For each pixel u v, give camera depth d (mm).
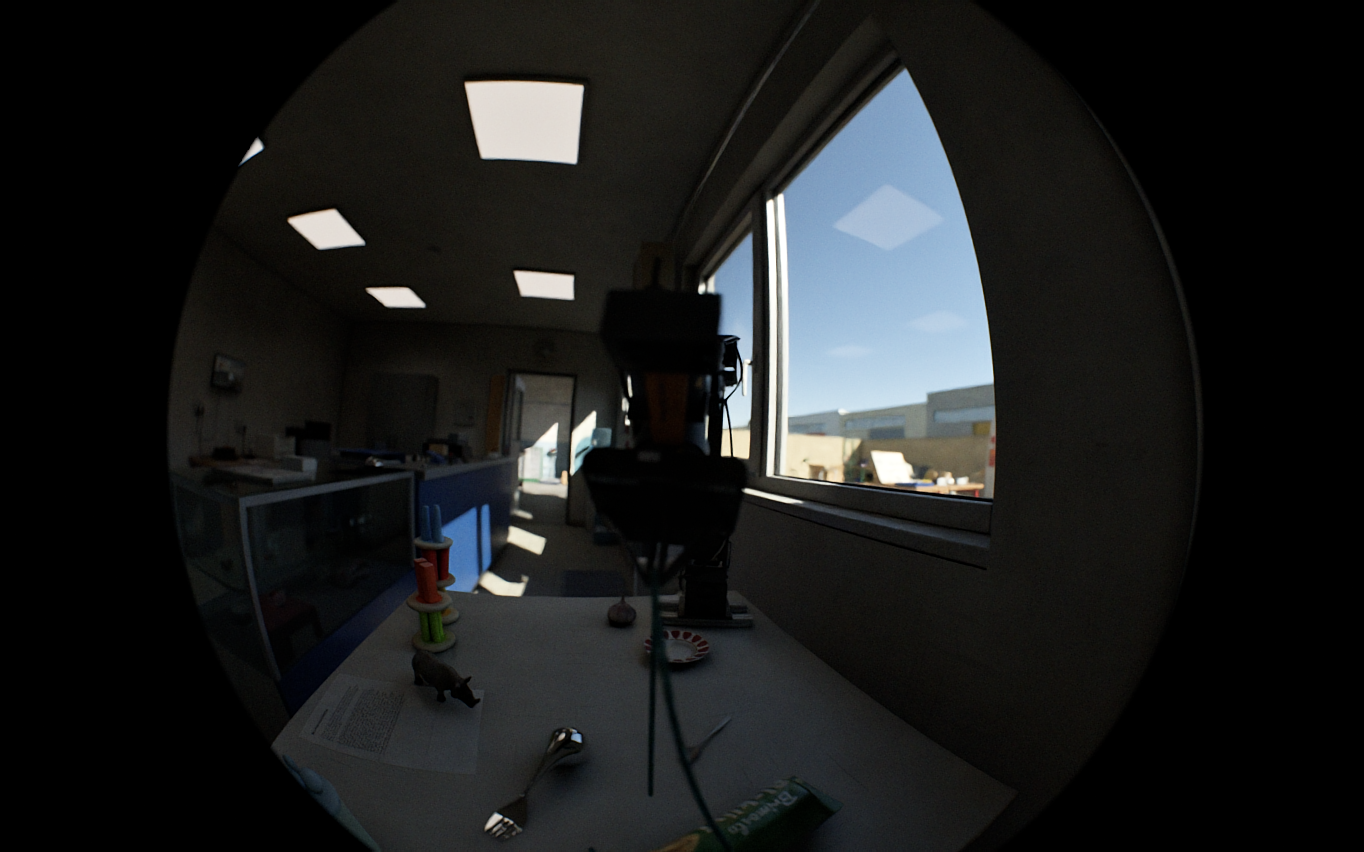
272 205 1174
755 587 1008
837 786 259
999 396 381
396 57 678
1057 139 205
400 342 4156
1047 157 236
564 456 10730
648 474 235
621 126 1447
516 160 1626
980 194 367
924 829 162
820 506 830
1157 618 109
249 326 1821
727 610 717
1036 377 325
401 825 129
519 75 1033
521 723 346
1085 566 236
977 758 281
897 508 656
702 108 1323
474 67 922
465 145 1420
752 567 1039
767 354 1233
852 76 685
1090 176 181
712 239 1755
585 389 4932
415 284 3086
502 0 602
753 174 1231
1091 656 189
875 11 422
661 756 324
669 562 1534
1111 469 221
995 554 365
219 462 1312
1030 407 334
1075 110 143
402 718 282
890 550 556
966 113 340
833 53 623
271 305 2114
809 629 741
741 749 338
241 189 760
